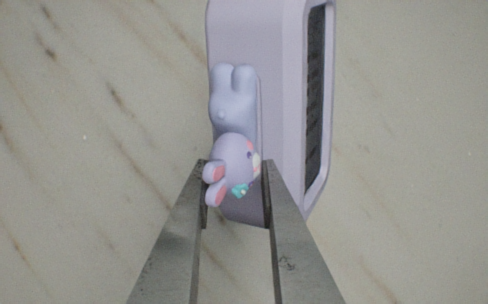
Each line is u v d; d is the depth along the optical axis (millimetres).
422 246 407
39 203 370
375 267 397
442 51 461
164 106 406
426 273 402
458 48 466
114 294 362
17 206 367
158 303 119
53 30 409
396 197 415
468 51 468
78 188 379
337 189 409
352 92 433
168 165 394
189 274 130
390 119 432
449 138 437
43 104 391
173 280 128
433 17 471
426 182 422
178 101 409
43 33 407
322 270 132
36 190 373
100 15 419
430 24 467
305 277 130
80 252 366
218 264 380
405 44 455
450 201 422
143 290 123
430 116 440
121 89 404
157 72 412
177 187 391
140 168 390
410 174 422
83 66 404
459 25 475
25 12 409
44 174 377
